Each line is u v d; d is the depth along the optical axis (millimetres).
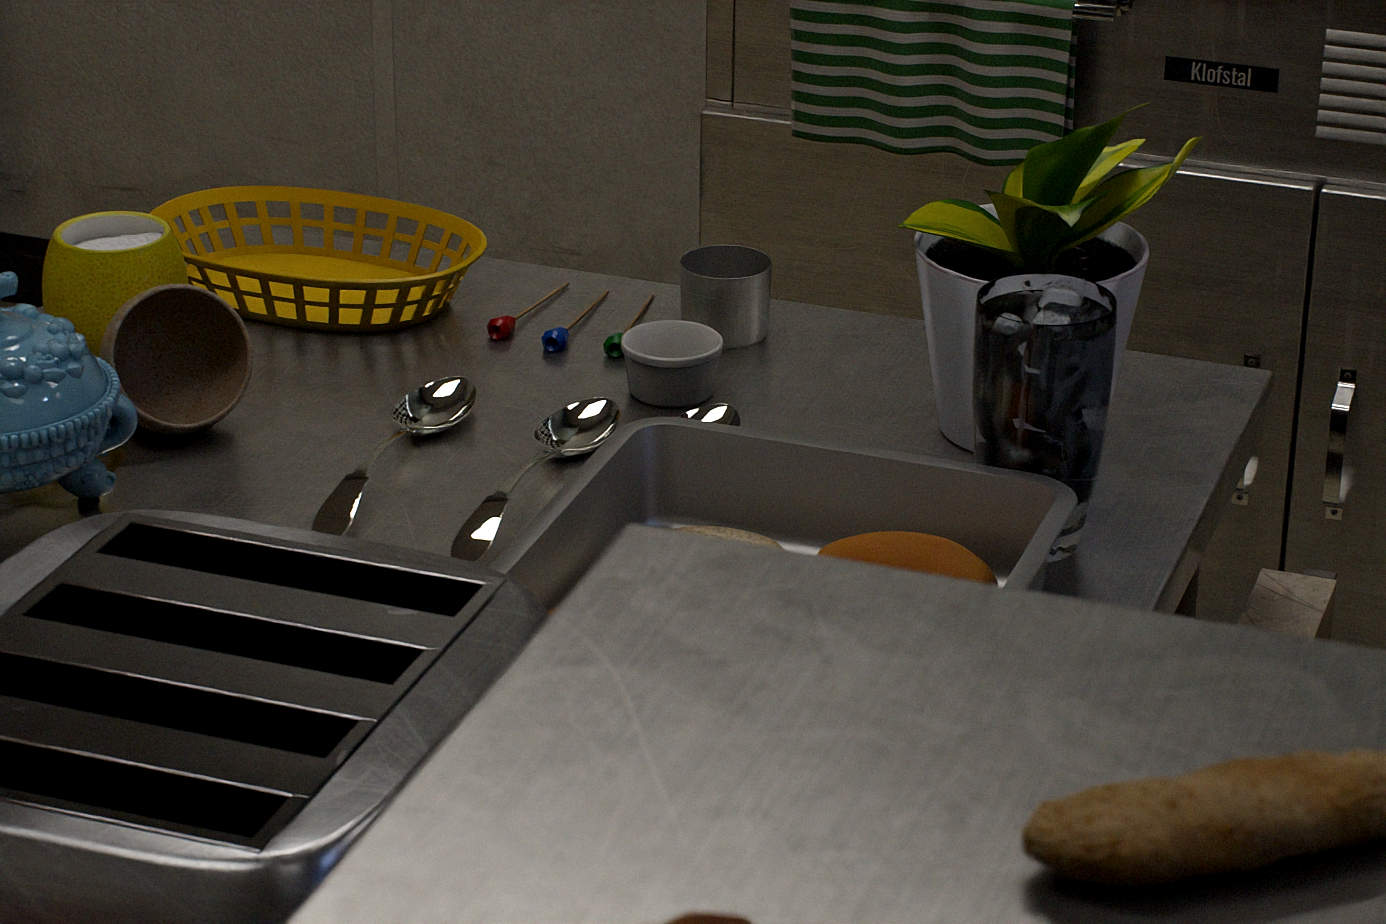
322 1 4176
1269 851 734
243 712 1320
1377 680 822
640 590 862
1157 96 3216
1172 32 3185
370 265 2239
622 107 4091
